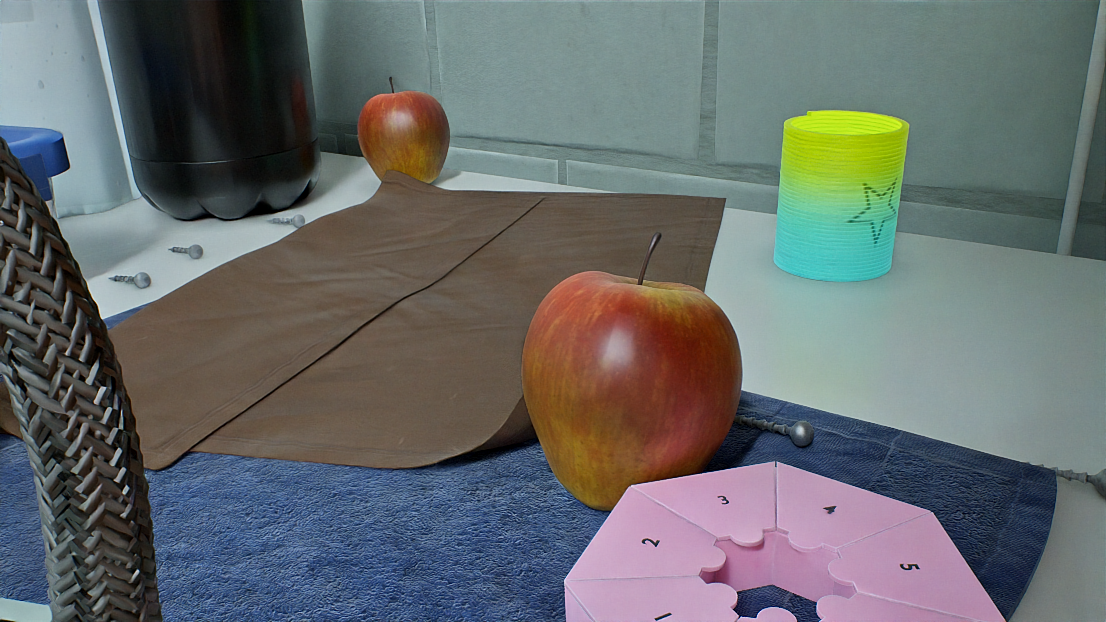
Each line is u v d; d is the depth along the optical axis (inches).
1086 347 13.47
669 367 8.73
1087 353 13.28
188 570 9.15
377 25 30.18
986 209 21.10
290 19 20.99
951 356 13.37
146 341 14.10
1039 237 20.59
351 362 13.51
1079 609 8.35
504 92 28.05
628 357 8.70
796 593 8.44
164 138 20.46
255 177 21.13
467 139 29.65
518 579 8.83
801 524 8.34
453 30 28.41
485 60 28.07
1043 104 19.66
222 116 20.35
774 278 16.66
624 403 8.72
